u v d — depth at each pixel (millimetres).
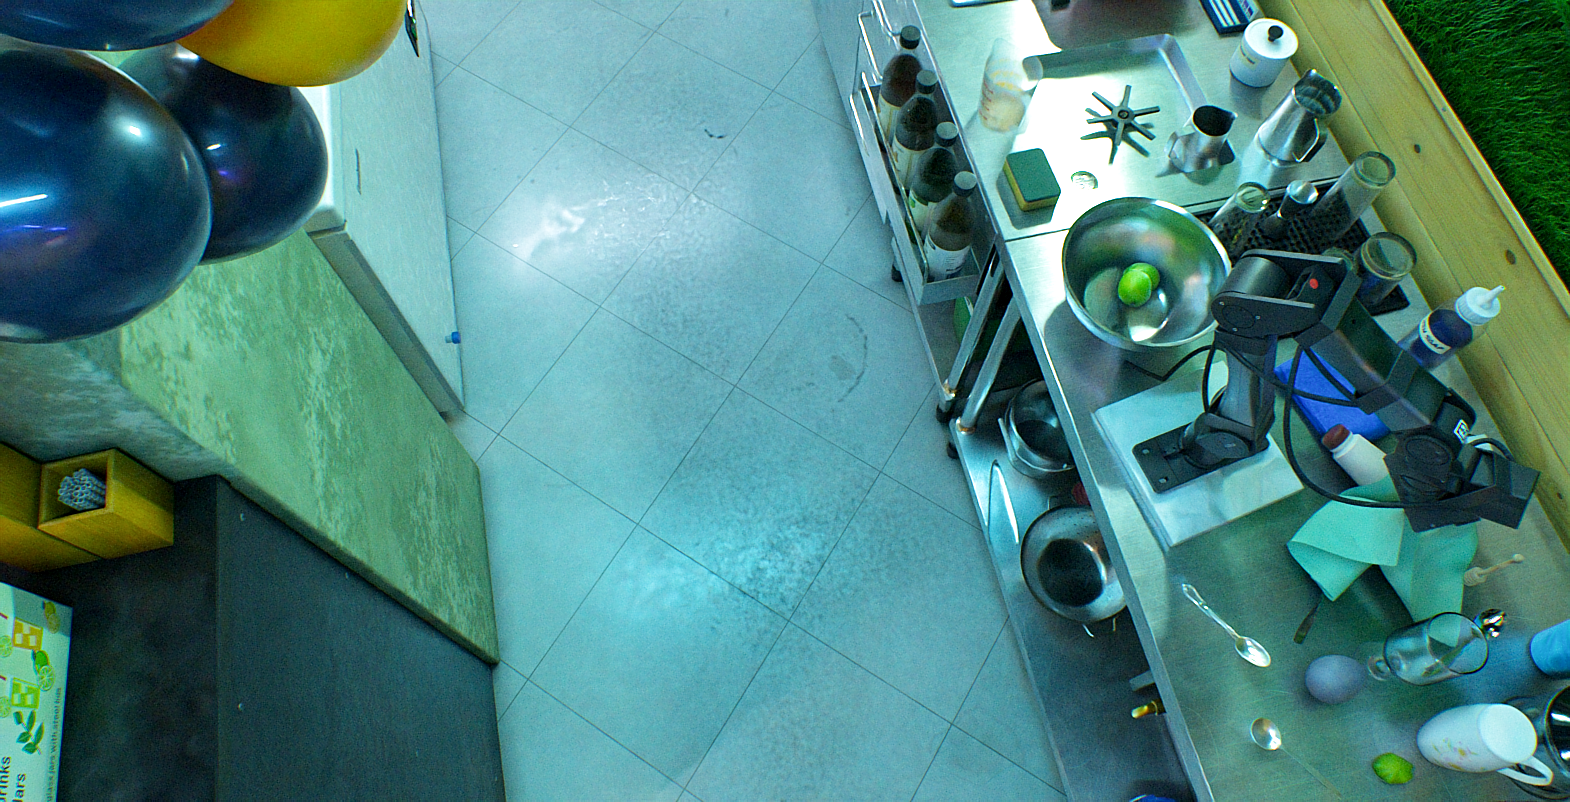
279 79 744
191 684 980
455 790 1711
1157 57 1859
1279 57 1712
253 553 1130
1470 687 1339
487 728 2015
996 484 2183
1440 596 1390
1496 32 1532
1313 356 1111
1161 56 1860
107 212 598
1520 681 1343
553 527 2295
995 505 2162
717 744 2098
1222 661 1352
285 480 1212
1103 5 1859
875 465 2368
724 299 2554
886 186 1882
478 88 2838
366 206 1853
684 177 2714
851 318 2535
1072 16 1846
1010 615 2090
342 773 1251
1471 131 1464
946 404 2318
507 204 2671
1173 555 1414
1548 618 1380
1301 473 1163
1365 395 1120
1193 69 1796
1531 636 1369
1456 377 1538
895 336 2514
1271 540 1425
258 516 1163
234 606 1060
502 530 2290
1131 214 1566
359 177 1840
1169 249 1577
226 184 779
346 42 726
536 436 2390
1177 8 1858
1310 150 1634
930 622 2212
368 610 1469
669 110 2810
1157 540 1424
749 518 2310
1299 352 1111
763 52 2904
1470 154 1467
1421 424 1106
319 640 1266
